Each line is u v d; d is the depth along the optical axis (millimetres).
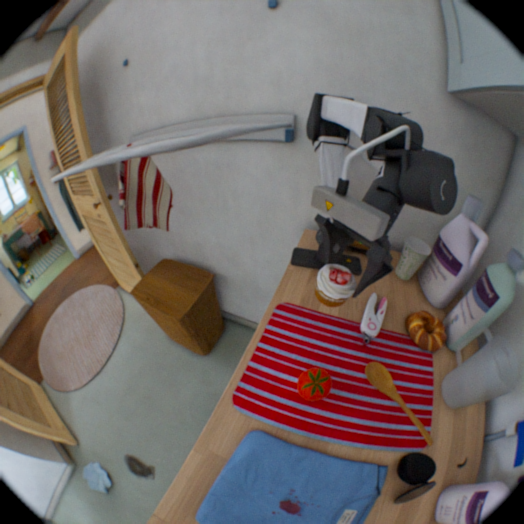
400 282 469
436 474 118
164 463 662
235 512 131
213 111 515
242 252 911
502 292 175
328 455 199
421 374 279
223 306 1351
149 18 240
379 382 282
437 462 137
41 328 1200
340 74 323
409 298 426
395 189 206
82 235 2076
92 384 946
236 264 986
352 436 223
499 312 185
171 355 1202
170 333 1120
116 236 913
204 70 413
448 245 337
